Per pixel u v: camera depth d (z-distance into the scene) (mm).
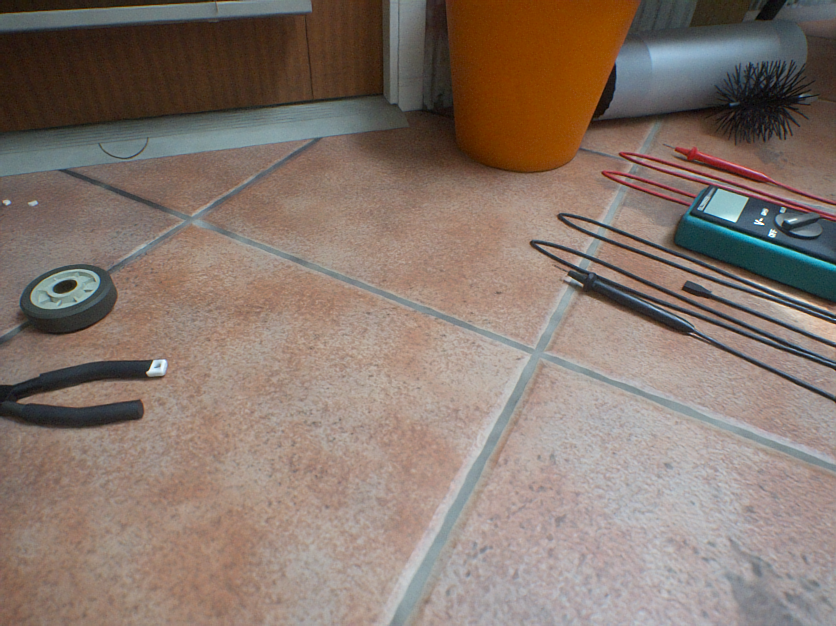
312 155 642
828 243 468
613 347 423
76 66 614
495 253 509
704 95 716
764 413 380
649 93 684
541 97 552
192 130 662
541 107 560
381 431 360
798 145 697
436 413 372
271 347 413
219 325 429
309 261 492
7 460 337
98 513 314
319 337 422
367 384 389
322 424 363
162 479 331
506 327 436
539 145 596
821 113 776
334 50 693
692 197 592
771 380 402
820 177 636
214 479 331
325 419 366
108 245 502
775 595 291
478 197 582
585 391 390
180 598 282
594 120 737
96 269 444
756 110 659
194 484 329
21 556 295
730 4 800
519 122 576
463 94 595
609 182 613
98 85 633
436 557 300
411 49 689
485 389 389
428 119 725
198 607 279
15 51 587
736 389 395
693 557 304
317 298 456
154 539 304
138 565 293
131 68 633
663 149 678
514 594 287
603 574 296
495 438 359
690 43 683
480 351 416
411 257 501
